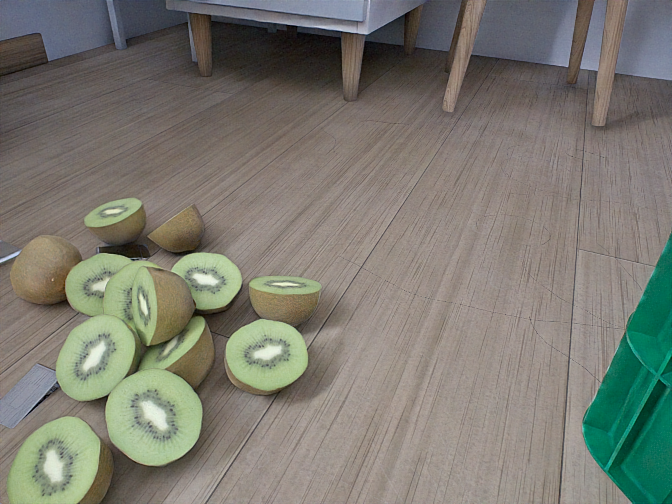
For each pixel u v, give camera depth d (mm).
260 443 343
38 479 284
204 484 318
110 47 1167
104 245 525
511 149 762
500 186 662
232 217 578
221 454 335
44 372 376
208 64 993
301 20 841
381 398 377
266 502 310
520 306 467
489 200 630
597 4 1077
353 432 352
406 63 1136
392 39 1274
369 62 1133
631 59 1103
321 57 1154
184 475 322
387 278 495
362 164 703
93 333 361
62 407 361
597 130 837
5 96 879
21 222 555
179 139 752
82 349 358
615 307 470
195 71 1035
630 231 581
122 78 982
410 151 744
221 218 575
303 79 1014
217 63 1087
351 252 529
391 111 879
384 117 855
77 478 280
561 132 825
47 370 377
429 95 957
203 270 434
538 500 316
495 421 363
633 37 1082
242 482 320
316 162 703
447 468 332
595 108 805
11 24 972
